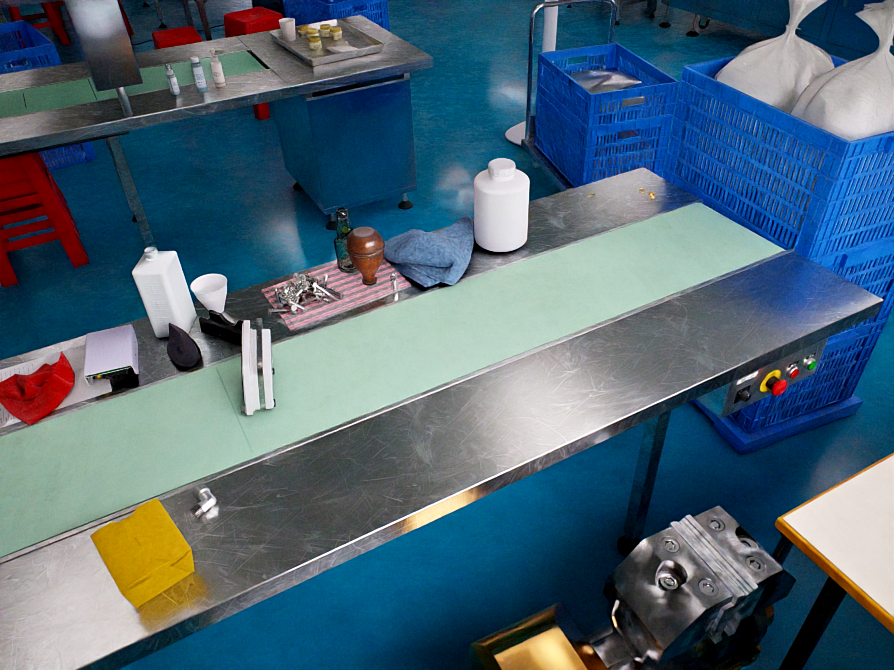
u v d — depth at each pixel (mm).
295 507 1207
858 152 1660
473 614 1864
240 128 4502
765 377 1552
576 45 5602
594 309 1615
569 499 2144
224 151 4233
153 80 2950
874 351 2630
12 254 3374
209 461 1293
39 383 1456
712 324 1561
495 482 1257
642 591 1350
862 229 1839
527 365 1474
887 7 1632
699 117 2205
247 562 1126
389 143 3334
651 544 1375
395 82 3180
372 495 1222
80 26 2379
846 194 1725
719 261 1752
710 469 2218
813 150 1724
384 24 4551
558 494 2160
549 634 1354
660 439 1704
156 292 1502
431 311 1630
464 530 2069
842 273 1920
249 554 1138
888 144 1670
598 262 1767
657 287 1675
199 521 1192
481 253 1822
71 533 1181
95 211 3688
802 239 1826
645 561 1367
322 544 1148
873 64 1705
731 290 1659
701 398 1591
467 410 1376
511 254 1814
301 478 1257
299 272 1780
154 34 4574
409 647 1800
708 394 1565
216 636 1841
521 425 1340
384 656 1784
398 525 1186
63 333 2878
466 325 1584
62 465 1298
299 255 3289
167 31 4626
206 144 4321
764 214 1926
